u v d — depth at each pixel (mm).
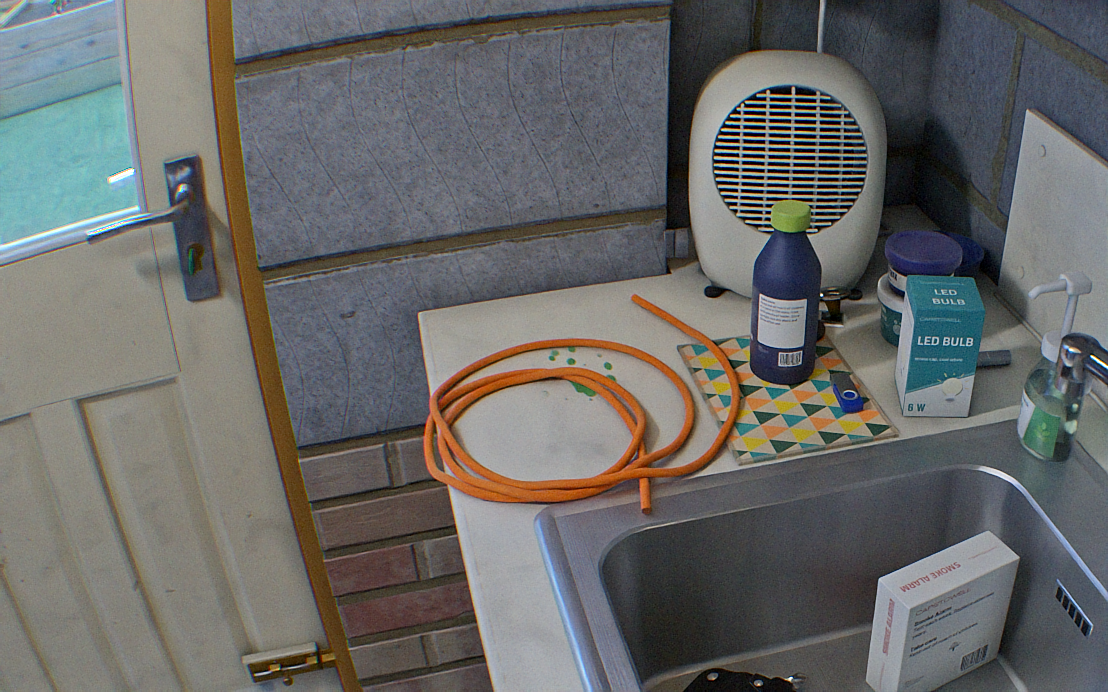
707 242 1190
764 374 1094
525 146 1100
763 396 1083
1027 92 1167
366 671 1414
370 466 1242
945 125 1345
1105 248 1079
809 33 1259
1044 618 1006
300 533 1359
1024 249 1215
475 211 1119
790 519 987
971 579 973
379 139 1028
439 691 1487
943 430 1075
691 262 1282
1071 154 1098
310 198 1030
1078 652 963
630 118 1129
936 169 1389
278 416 1253
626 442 1015
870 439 1048
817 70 1152
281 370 1124
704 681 1013
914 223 1411
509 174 1111
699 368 1110
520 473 968
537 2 1013
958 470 1034
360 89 988
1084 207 1097
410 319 1159
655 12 1071
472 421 1018
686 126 1271
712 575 985
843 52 1291
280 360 1117
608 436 1020
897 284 1142
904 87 1351
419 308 1156
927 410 1084
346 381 1168
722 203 1168
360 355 1157
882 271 1305
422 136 1046
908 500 1030
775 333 1063
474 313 1162
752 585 1010
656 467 992
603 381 1068
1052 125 1123
